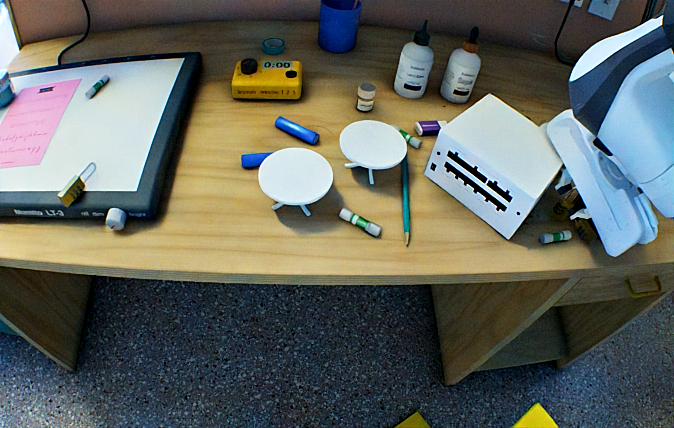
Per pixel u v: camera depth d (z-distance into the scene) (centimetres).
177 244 48.7
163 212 51.2
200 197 53.2
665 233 59.0
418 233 53.4
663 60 20.7
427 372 117.0
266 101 65.8
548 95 77.8
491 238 54.1
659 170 26.8
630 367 119.9
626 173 38.9
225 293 125.7
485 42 87.5
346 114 65.6
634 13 76.8
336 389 111.8
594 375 118.1
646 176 28.4
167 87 60.9
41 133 52.9
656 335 128.2
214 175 55.6
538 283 71.6
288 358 115.9
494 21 83.9
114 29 78.6
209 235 50.0
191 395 105.4
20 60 71.2
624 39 24.8
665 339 127.2
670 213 28.4
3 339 102.2
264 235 50.9
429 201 56.7
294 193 49.0
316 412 107.2
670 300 138.7
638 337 127.5
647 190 29.6
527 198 47.9
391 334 123.5
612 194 44.3
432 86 73.1
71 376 101.3
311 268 48.9
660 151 26.0
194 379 108.4
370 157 53.7
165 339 114.2
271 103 65.6
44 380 98.3
